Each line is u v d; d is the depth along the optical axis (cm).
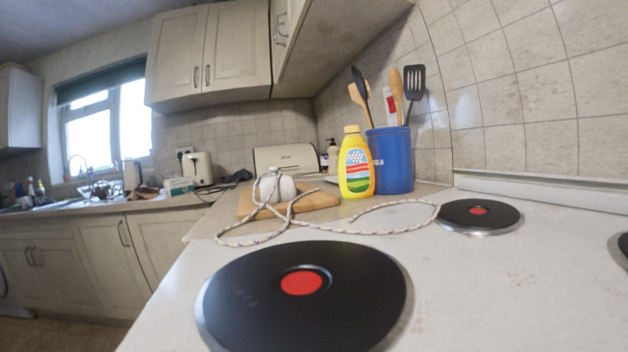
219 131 130.0
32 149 68.8
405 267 16.1
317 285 14.9
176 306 11.6
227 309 11.5
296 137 145.1
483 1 21.2
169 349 7.1
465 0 24.9
